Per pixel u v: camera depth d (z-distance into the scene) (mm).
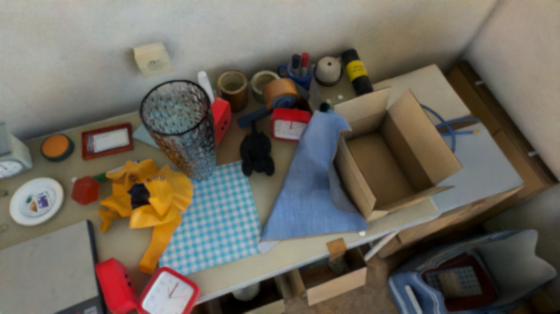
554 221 1382
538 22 1214
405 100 970
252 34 1068
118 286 803
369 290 1628
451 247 1389
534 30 1236
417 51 1439
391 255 1699
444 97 1363
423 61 1519
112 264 825
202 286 911
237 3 958
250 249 953
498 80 1438
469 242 1392
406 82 1386
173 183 968
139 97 1136
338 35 1199
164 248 943
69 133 1108
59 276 887
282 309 1419
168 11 909
